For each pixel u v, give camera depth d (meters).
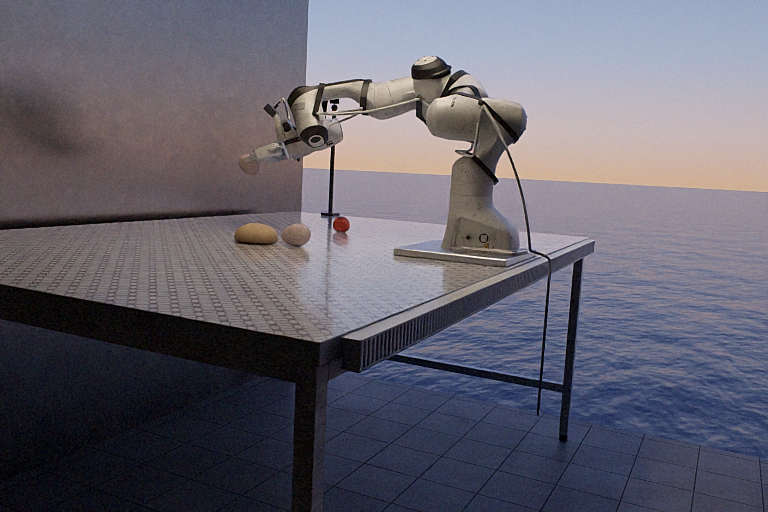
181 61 2.549
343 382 3.174
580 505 2.103
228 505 1.995
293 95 2.120
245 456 2.330
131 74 2.349
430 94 1.996
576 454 2.487
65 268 1.298
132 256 1.492
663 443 2.633
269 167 3.094
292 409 2.794
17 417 2.096
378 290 1.233
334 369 0.917
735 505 2.154
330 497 2.074
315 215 2.924
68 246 1.597
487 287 1.357
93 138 2.238
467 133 1.728
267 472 2.219
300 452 0.897
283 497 2.059
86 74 2.189
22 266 1.296
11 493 2.001
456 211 1.753
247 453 2.354
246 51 2.871
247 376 3.108
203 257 1.531
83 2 2.152
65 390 2.241
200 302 1.055
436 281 1.365
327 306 1.073
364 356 0.906
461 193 1.743
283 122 2.190
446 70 1.966
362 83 2.111
